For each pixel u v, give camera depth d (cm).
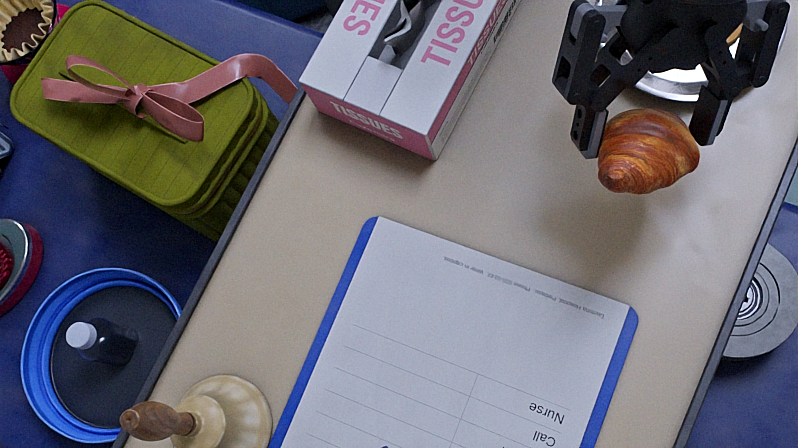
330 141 70.5
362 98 64.4
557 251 65.1
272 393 65.8
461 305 64.8
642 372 61.8
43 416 84.4
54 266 91.6
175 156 76.2
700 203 64.3
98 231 91.9
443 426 62.7
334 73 65.3
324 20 167.5
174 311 86.8
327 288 67.3
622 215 65.0
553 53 69.3
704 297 62.5
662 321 62.5
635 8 48.2
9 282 88.8
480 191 67.3
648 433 60.7
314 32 94.2
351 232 68.2
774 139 64.6
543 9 70.5
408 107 63.6
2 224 90.7
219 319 68.1
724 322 61.3
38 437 87.0
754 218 63.4
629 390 61.7
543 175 66.8
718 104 54.3
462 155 68.3
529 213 66.2
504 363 63.2
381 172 69.1
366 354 65.0
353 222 68.4
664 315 62.6
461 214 67.1
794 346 77.6
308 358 65.8
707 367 60.7
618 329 62.5
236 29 95.6
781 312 73.5
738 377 77.7
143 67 79.2
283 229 69.2
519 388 62.5
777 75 65.9
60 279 91.1
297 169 70.3
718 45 50.5
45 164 95.1
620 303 62.9
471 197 67.3
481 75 69.8
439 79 63.8
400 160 69.1
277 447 64.4
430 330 64.7
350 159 69.8
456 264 65.7
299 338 66.6
